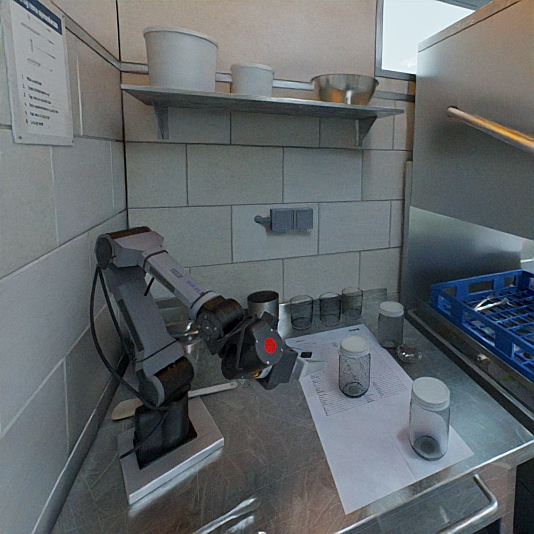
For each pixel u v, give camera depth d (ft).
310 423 2.269
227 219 3.421
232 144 3.375
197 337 2.741
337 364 2.923
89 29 2.272
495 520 2.295
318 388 2.612
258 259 3.595
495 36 2.712
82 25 2.162
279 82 3.485
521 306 4.042
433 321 4.283
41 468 1.644
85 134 2.165
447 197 3.343
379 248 4.194
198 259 3.348
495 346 3.050
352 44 3.763
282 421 2.281
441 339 3.485
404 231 4.136
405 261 4.123
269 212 3.589
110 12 2.707
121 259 1.932
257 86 2.896
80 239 2.063
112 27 2.745
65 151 1.889
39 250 1.617
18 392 1.462
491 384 2.803
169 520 1.674
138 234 2.077
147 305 2.098
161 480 1.837
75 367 1.991
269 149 3.518
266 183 3.543
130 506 1.738
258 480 1.872
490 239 4.617
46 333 1.676
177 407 1.998
